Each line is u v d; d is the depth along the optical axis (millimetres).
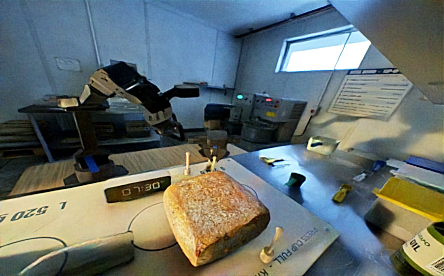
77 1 1812
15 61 1785
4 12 1600
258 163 674
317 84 2118
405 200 350
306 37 2212
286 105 1956
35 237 265
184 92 309
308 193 496
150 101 284
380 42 114
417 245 266
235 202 280
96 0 1884
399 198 355
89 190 388
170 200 288
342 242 333
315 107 2116
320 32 2004
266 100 2048
